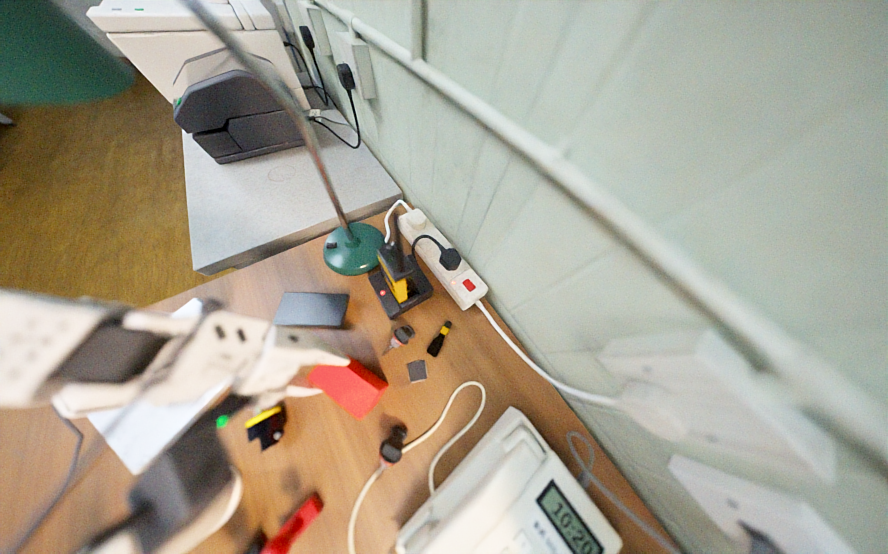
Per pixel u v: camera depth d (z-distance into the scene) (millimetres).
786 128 76
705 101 90
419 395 283
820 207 77
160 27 369
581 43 117
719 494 155
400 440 238
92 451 83
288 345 165
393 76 310
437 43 208
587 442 271
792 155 78
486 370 312
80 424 214
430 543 180
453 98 209
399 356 305
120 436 207
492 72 174
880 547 102
